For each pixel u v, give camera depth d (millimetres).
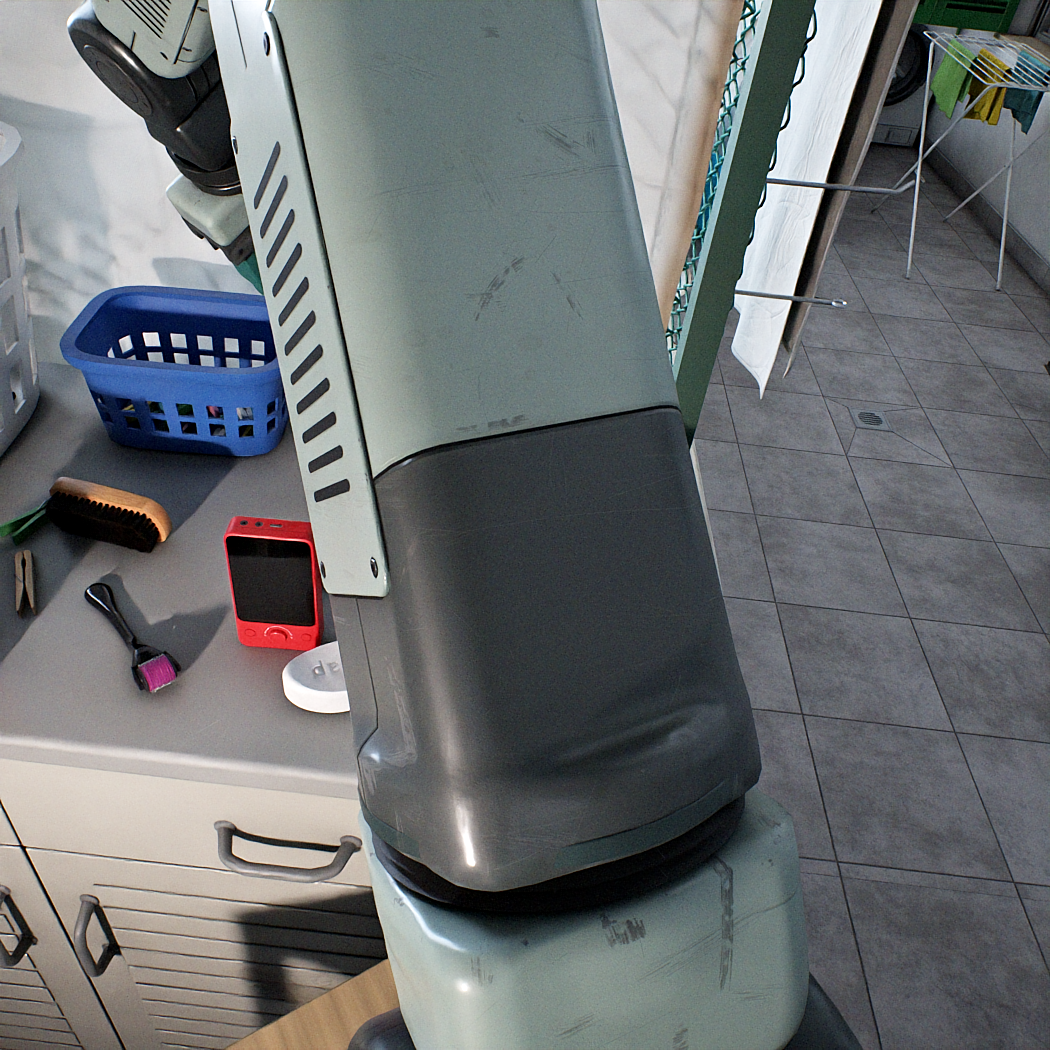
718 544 2299
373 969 621
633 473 181
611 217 184
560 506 174
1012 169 4128
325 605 751
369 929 792
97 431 908
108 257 1012
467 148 171
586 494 176
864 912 1566
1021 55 3629
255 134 193
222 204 572
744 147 891
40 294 1047
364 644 194
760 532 2352
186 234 984
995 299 3640
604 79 188
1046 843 1705
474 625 164
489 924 168
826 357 3130
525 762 164
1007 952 1533
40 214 965
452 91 171
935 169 4897
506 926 167
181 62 426
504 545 168
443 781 165
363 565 180
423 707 167
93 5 433
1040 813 1756
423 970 171
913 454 2703
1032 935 1561
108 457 877
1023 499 2572
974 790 1784
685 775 170
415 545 164
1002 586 2270
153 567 768
